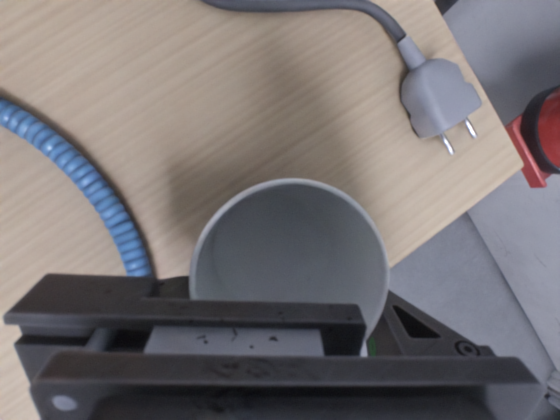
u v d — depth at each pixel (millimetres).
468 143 212
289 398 62
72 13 173
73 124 176
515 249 1085
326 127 197
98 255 181
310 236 191
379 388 63
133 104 180
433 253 1198
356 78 198
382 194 204
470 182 213
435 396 65
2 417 177
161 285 115
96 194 167
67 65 174
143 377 60
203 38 184
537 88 614
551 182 729
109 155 179
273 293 188
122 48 178
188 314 76
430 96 179
